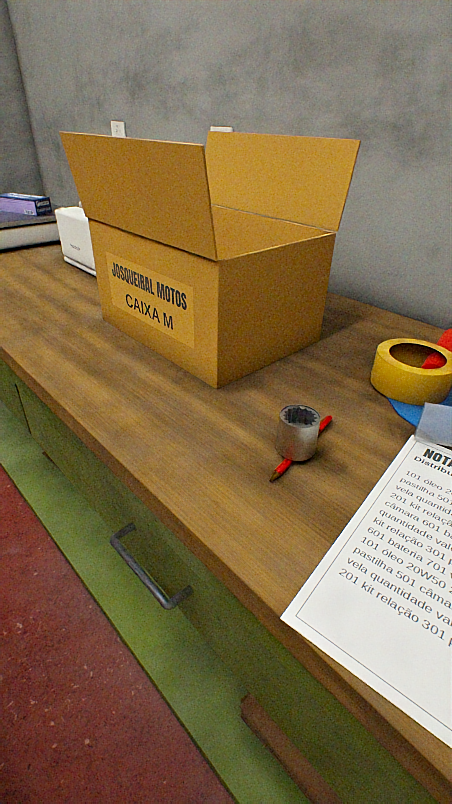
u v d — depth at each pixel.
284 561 0.370
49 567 1.317
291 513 0.415
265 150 0.694
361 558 0.372
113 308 0.740
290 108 0.863
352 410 0.562
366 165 0.793
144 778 0.905
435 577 0.358
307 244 0.599
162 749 0.947
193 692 0.821
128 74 1.180
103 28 1.186
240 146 0.728
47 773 0.908
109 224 0.640
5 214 1.181
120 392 0.587
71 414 0.543
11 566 1.317
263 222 0.725
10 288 0.917
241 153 0.730
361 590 0.347
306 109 0.839
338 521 0.408
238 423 0.533
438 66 0.657
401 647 0.310
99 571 1.033
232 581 0.370
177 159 0.454
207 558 0.391
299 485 0.446
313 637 0.315
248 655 0.435
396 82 0.707
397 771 0.304
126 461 0.471
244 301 0.559
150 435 0.510
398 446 0.503
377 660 0.302
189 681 0.837
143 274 0.627
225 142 0.750
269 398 0.582
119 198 0.581
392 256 0.820
